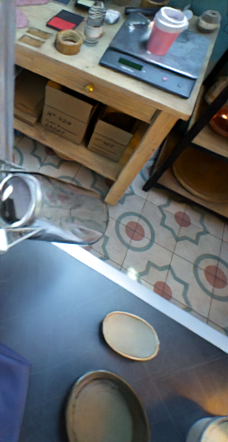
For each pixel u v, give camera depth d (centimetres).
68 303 70.7
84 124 143.6
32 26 120.9
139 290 73.0
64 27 118.8
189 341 66.7
